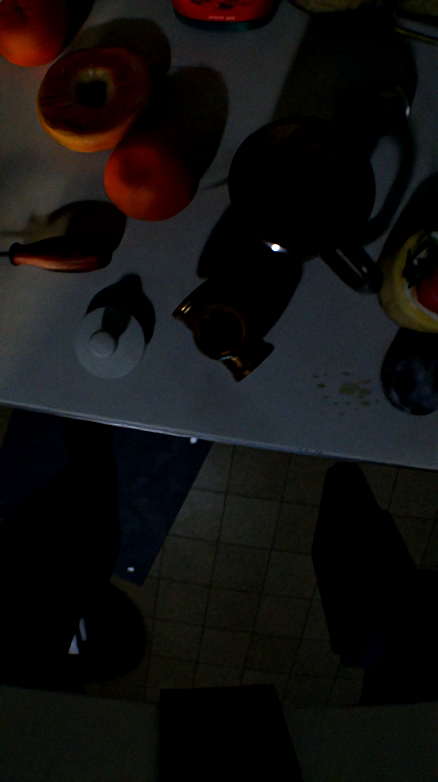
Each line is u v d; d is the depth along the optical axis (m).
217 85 0.309
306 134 0.244
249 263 0.330
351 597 0.086
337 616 0.094
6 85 0.315
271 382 0.342
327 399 0.342
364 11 0.290
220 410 0.347
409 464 0.347
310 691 1.365
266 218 0.318
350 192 0.266
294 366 0.339
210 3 0.262
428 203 0.315
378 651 0.078
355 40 0.297
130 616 1.348
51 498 0.107
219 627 1.338
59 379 0.350
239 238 0.327
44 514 0.100
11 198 0.330
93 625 0.096
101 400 0.351
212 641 1.348
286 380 0.341
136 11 0.301
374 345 0.334
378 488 1.245
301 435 0.347
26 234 0.334
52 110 0.291
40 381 0.351
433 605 0.072
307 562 1.289
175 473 1.254
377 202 0.317
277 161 0.285
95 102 0.315
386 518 0.105
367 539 0.087
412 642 0.064
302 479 1.251
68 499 0.093
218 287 0.333
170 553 1.305
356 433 0.345
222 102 0.311
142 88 0.289
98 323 0.329
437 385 0.309
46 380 0.351
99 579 0.102
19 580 0.075
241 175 0.258
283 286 0.331
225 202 0.324
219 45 0.304
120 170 0.276
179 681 1.381
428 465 0.346
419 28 0.291
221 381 0.344
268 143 0.251
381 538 0.086
